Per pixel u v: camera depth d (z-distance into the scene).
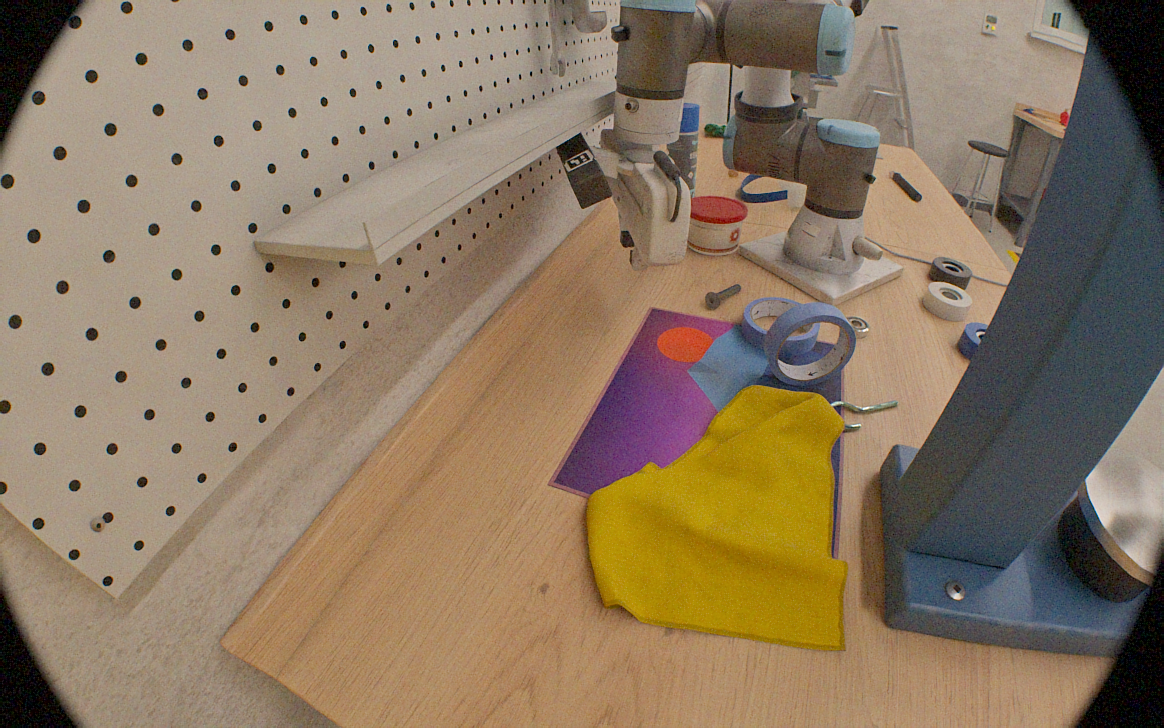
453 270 0.448
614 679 0.285
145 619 0.203
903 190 0.969
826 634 0.288
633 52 0.345
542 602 0.332
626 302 0.640
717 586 0.329
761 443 0.403
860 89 3.053
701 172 1.073
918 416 0.439
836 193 0.582
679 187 0.357
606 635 0.310
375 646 0.307
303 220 0.241
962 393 0.257
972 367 0.249
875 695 0.251
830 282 0.621
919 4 2.470
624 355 0.550
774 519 0.357
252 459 0.274
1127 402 0.160
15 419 0.125
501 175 0.277
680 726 0.257
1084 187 0.144
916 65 2.754
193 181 0.186
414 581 0.349
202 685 0.239
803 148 0.578
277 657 0.284
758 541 0.325
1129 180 0.114
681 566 0.342
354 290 0.308
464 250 0.422
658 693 0.275
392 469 0.387
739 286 0.637
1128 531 0.204
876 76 2.939
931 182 1.024
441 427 0.448
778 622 0.302
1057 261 0.167
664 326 0.589
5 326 0.117
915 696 0.244
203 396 0.216
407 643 0.309
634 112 0.379
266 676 0.295
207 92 0.178
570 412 0.485
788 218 0.840
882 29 2.648
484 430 0.474
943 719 0.227
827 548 0.340
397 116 0.305
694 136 0.842
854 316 0.564
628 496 0.374
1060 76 2.244
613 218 0.817
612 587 0.319
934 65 2.691
